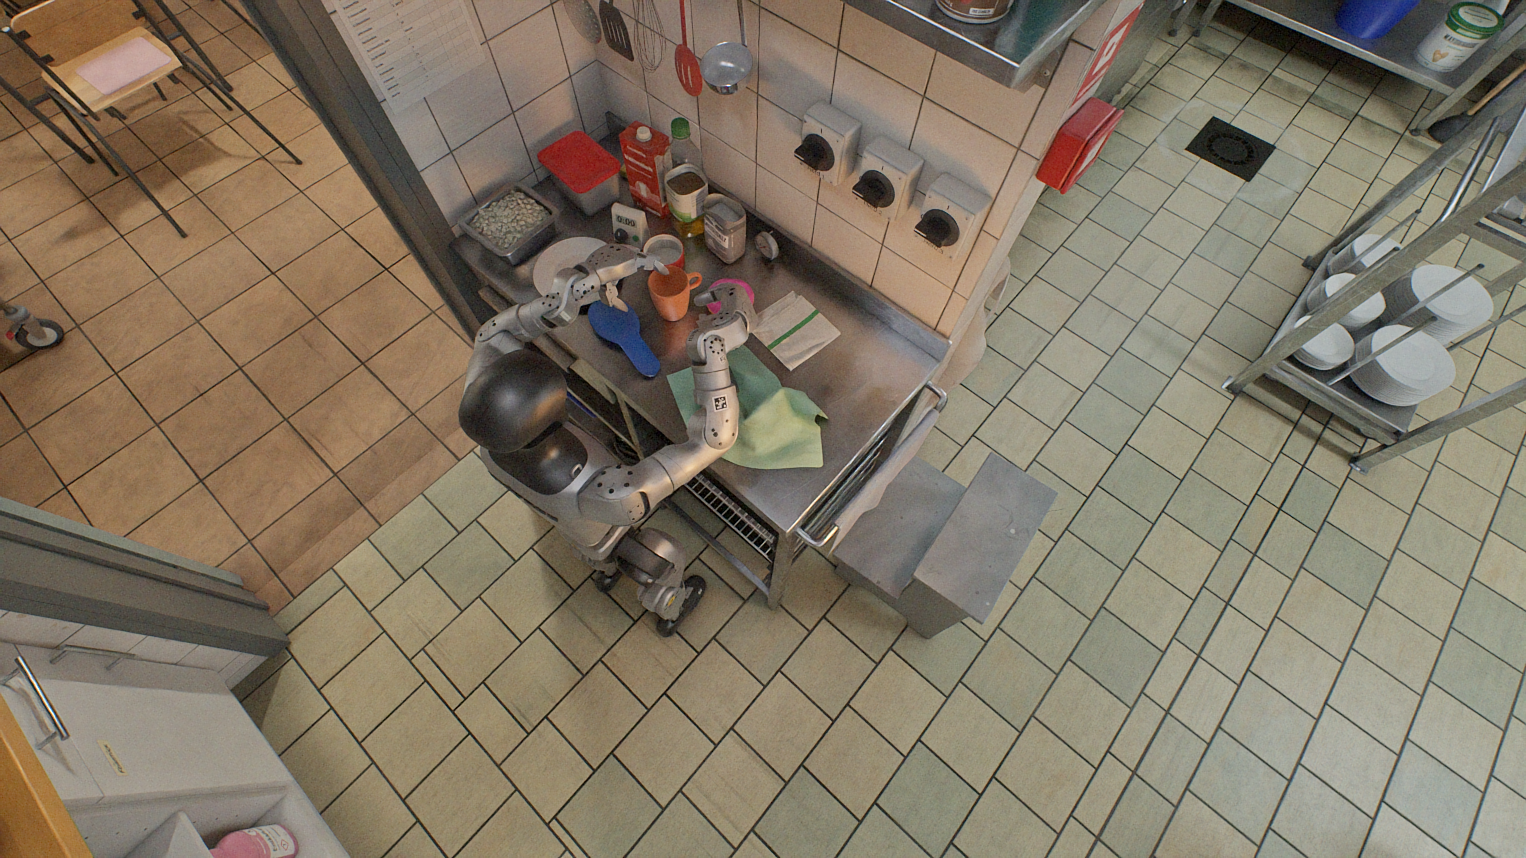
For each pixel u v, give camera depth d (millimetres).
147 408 2279
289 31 1026
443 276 1595
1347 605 2016
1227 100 3065
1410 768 1816
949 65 900
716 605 1996
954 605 1525
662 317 1381
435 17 1160
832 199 1259
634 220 1410
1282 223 2722
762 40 1103
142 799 1241
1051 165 915
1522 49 3016
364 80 1127
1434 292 2203
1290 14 3006
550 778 1783
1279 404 2333
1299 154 2907
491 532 2091
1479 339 2469
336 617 1968
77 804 1119
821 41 1022
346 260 2584
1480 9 2724
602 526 1121
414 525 2099
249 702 1860
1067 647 1952
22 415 2263
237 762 1522
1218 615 1998
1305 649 1956
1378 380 2117
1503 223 1577
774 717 1857
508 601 1994
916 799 1770
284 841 1529
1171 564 2068
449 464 2196
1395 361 2114
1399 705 1889
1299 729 1858
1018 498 1635
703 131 1394
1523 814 1769
